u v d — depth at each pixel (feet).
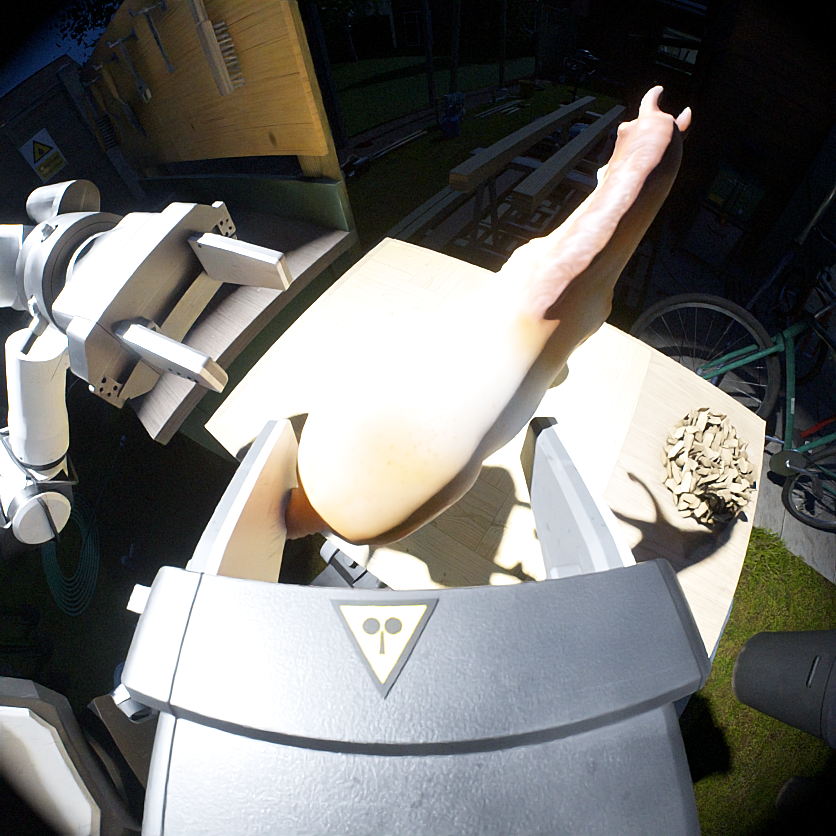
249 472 0.261
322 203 1.960
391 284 1.810
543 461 0.299
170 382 1.686
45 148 2.384
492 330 0.277
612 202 0.207
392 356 0.287
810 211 3.348
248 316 1.833
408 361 0.276
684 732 2.358
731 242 4.715
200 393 1.720
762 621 2.770
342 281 1.868
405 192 7.410
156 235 0.381
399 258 1.909
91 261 0.370
